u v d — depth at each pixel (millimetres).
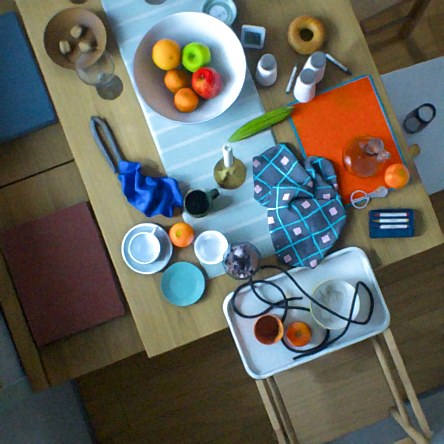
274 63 1347
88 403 2149
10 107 1705
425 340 2169
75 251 1684
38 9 1460
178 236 1381
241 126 1423
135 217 1434
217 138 1445
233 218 1435
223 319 1423
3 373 1625
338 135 1445
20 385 1638
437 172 1743
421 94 1755
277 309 1410
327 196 1416
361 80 1452
